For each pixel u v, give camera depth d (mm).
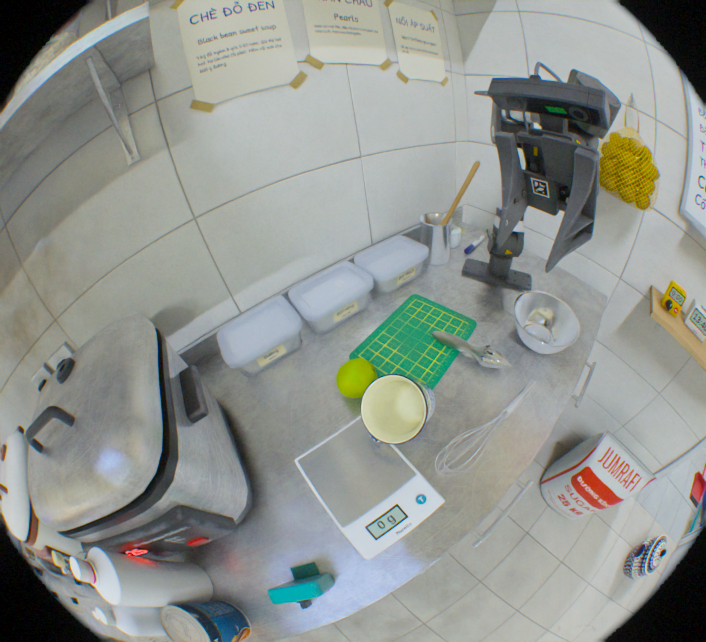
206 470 228
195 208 399
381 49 384
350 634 454
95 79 80
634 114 181
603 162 309
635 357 476
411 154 620
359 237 677
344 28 313
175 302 463
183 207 384
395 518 271
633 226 365
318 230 593
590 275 568
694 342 196
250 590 201
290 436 402
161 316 455
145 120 246
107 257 322
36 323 232
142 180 305
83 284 303
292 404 448
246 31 234
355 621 511
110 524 113
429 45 420
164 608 91
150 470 150
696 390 208
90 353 218
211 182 392
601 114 83
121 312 387
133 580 85
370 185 606
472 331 504
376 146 550
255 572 227
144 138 265
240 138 376
